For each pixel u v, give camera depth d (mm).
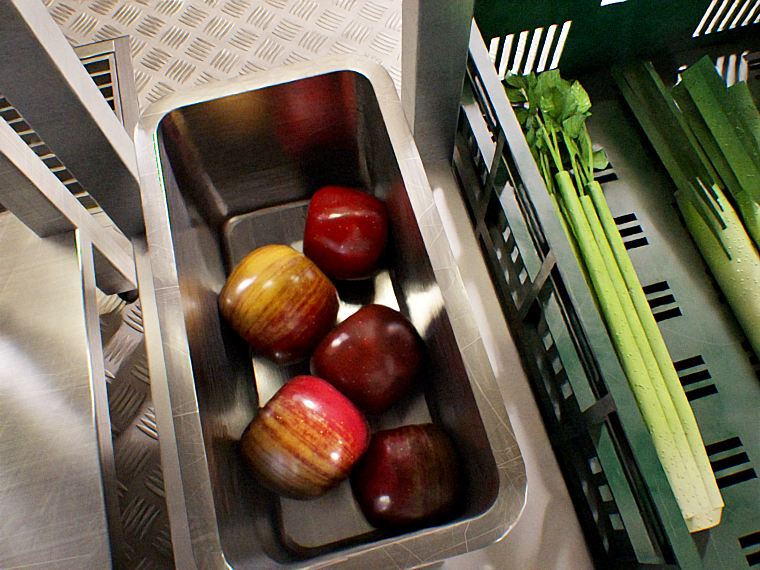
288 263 457
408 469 410
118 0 934
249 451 394
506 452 340
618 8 587
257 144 486
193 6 926
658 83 631
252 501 414
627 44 640
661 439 484
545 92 582
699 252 587
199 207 500
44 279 569
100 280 684
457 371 381
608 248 544
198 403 355
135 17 921
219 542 326
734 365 546
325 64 441
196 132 456
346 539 460
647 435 383
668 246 590
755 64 671
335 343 441
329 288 468
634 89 619
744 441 521
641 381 499
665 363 514
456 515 430
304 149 506
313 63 441
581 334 428
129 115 855
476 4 536
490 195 545
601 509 488
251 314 444
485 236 594
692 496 474
